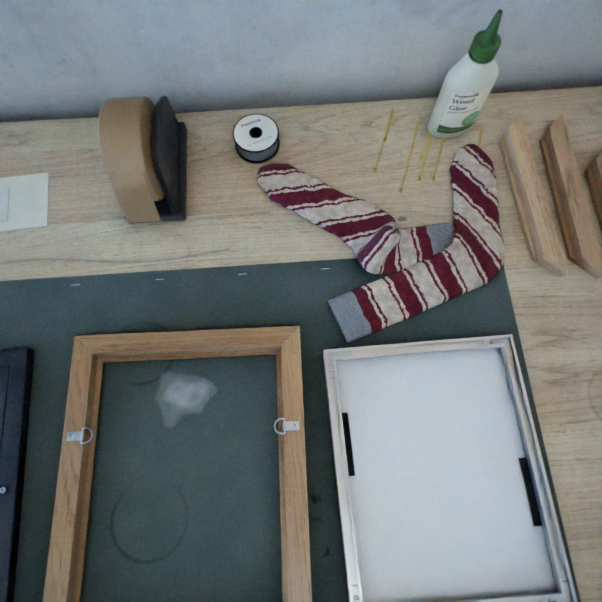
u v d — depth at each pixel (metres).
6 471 0.502
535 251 0.588
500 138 0.649
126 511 0.502
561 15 0.582
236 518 0.499
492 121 0.658
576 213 0.590
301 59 0.615
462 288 0.569
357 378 0.536
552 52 0.634
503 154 0.635
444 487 0.499
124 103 0.502
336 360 0.536
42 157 0.644
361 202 0.610
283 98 0.677
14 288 0.582
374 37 0.592
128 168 0.499
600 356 0.553
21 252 0.600
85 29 0.556
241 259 0.595
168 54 0.595
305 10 0.551
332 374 0.530
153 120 0.525
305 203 0.610
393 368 0.539
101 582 0.482
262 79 0.642
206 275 0.585
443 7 0.560
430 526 0.488
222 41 0.582
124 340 0.537
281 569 0.484
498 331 0.560
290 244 0.601
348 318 0.558
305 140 0.650
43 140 0.653
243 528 0.496
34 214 0.616
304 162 0.639
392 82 0.663
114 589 0.480
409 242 0.590
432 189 0.625
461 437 0.515
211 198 0.623
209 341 0.536
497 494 0.497
